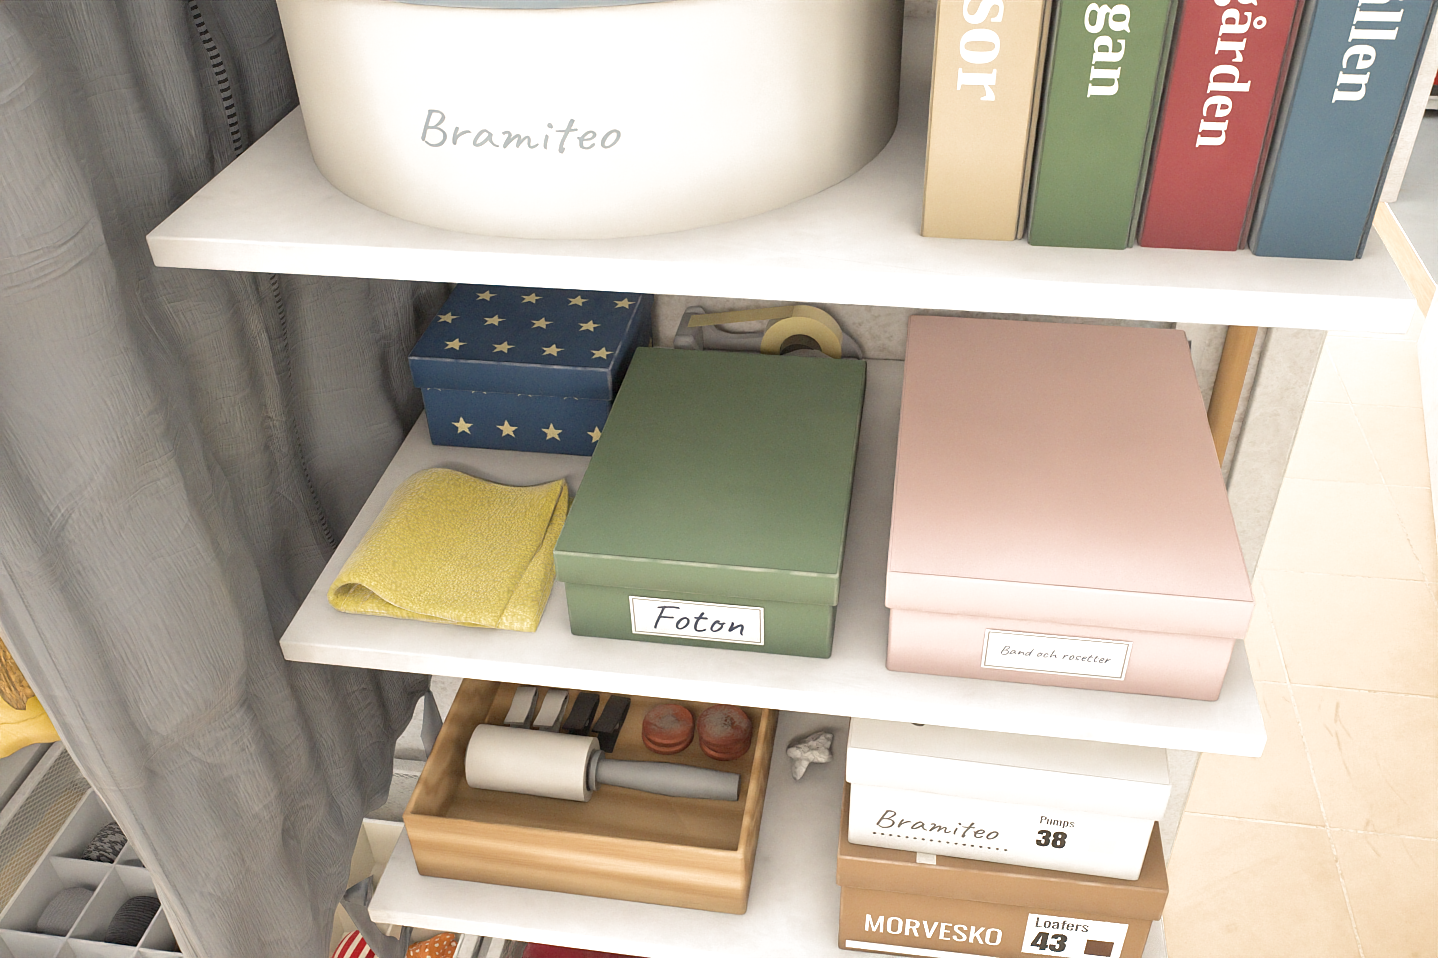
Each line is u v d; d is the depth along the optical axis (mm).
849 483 822
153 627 689
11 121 555
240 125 772
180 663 710
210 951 781
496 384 947
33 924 1475
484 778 1058
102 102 657
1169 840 1404
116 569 667
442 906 1000
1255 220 600
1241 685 771
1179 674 751
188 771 750
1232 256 602
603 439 868
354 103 633
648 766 1054
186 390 740
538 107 594
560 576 785
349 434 970
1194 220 600
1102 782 806
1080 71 563
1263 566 2640
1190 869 2052
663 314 1113
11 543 609
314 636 826
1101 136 579
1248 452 1090
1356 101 552
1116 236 606
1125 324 1049
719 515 798
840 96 652
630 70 585
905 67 824
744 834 958
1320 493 2832
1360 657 2423
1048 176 594
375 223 655
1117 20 547
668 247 624
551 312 992
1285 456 1087
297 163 721
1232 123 570
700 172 624
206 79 741
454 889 1012
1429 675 2381
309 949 899
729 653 804
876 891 910
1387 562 2640
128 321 655
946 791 838
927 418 861
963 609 743
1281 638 2469
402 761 1508
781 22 601
